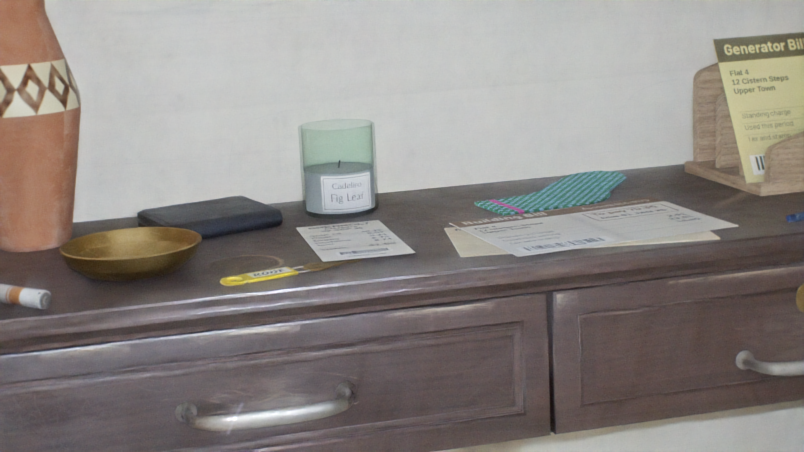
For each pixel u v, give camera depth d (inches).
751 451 64.53
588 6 58.32
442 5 56.75
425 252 46.45
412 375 44.75
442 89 57.45
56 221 49.40
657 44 59.42
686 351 47.05
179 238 47.07
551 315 45.74
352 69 56.34
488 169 58.63
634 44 59.16
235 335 43.02
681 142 60.59
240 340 43.10
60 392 42.01
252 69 55.34
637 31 59.08
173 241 47.17
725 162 56.08
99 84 53.98
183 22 54.32
